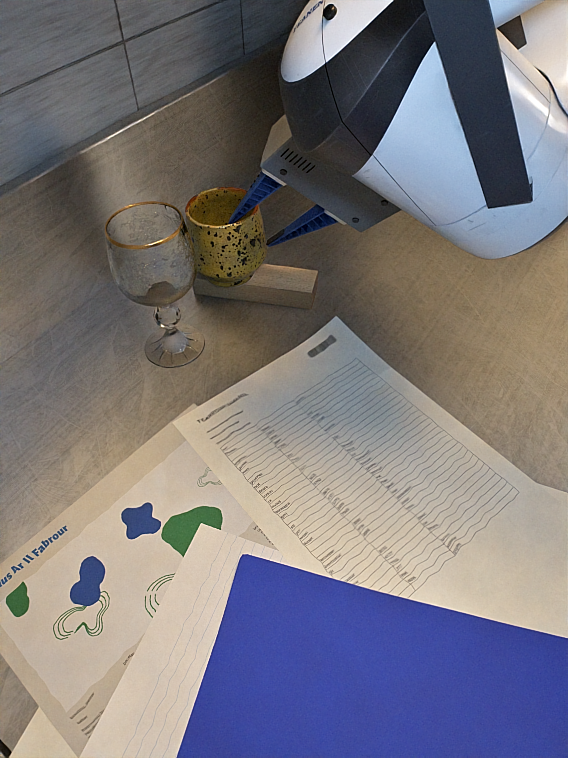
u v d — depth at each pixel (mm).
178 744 345
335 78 226
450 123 237
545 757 334
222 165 739
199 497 463
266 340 584
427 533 437
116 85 569
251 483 470
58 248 570
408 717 351
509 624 389
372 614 395
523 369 549
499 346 571
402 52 210
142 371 559
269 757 338
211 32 647
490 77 212
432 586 409
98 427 515
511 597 403
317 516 448
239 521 447
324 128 241
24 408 531
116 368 563
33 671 376
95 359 572
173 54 614
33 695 365
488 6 189
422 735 344
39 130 518
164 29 588
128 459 490
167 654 381
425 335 584
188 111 642
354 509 451
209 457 488
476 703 356
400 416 514
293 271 620
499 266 657
